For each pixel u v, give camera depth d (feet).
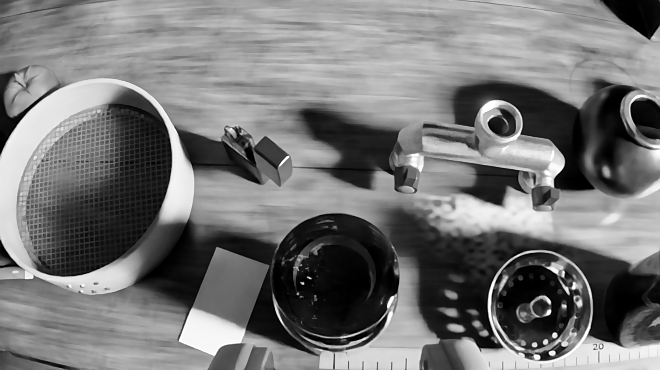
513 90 1.413
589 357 1.149
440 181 1.314
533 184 1.228
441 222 1.276
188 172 1.264
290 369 1.151
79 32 1.499
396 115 1.381
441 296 1.211
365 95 1.402
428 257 1.245
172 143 1.177
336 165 1.329
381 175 1.320
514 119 1.088
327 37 1.472
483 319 1.190
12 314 1.177
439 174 1.321
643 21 1.527
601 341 1.163
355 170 1.324
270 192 1.303
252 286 1.214
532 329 1.139
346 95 1.402
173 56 1.453
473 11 1.514
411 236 1.263
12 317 1.174
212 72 1.431
